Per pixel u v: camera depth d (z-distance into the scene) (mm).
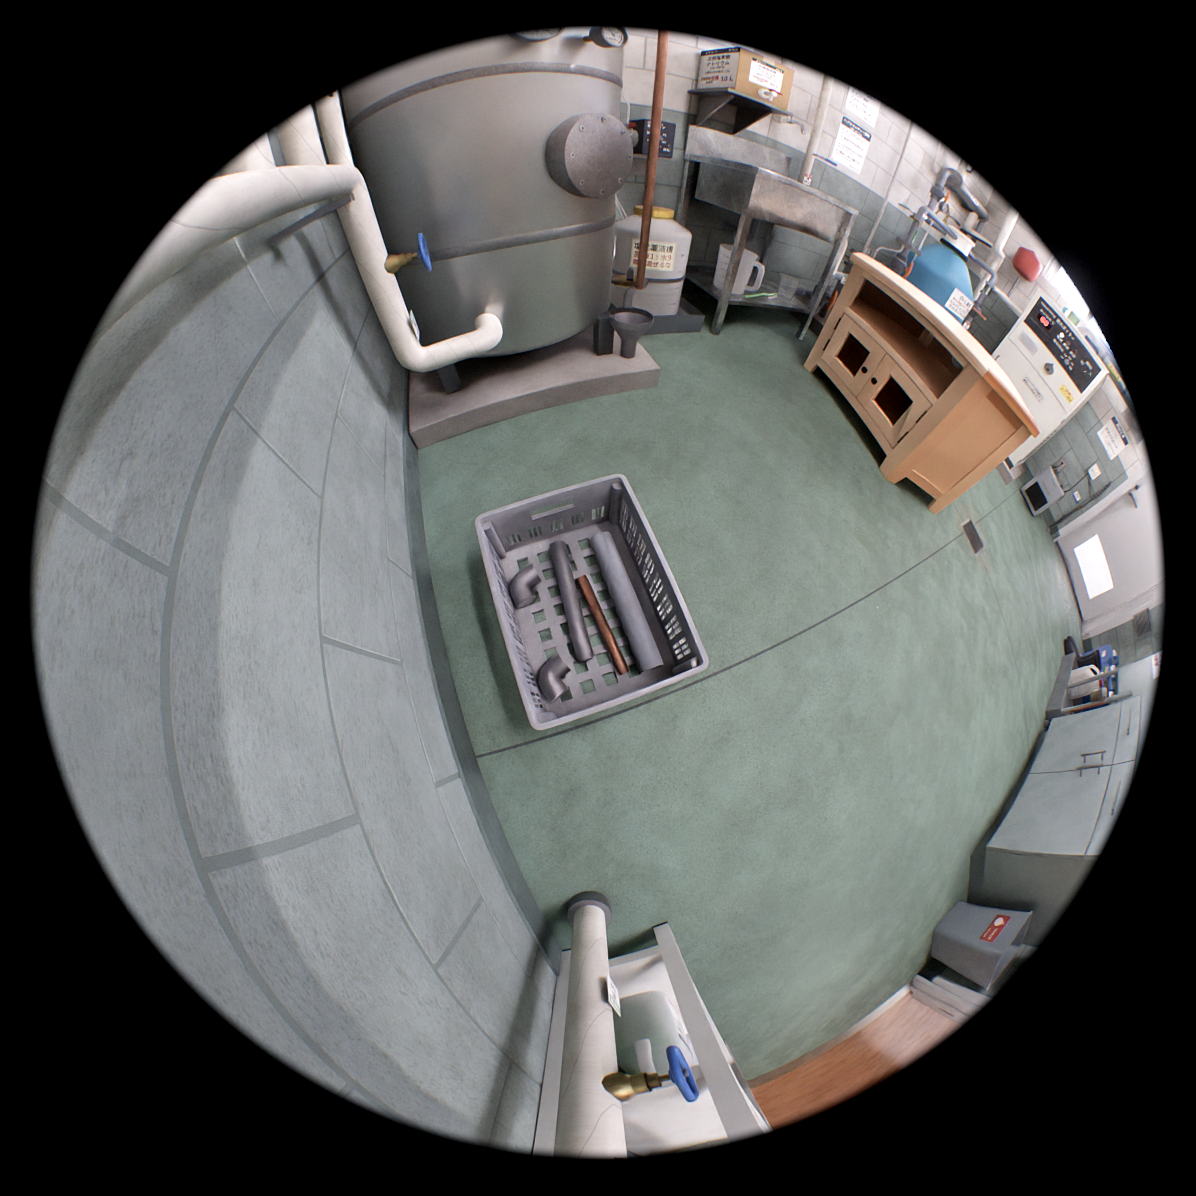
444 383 817
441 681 613
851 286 655
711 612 740
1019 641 711
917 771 595
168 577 110
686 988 286
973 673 679
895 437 800
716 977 435
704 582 762
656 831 587
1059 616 754
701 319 1058
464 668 690
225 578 173
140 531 80
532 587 738
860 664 700
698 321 1066
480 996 199
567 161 283
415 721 468
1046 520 987
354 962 113
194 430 128
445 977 186
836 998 330
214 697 134
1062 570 876
